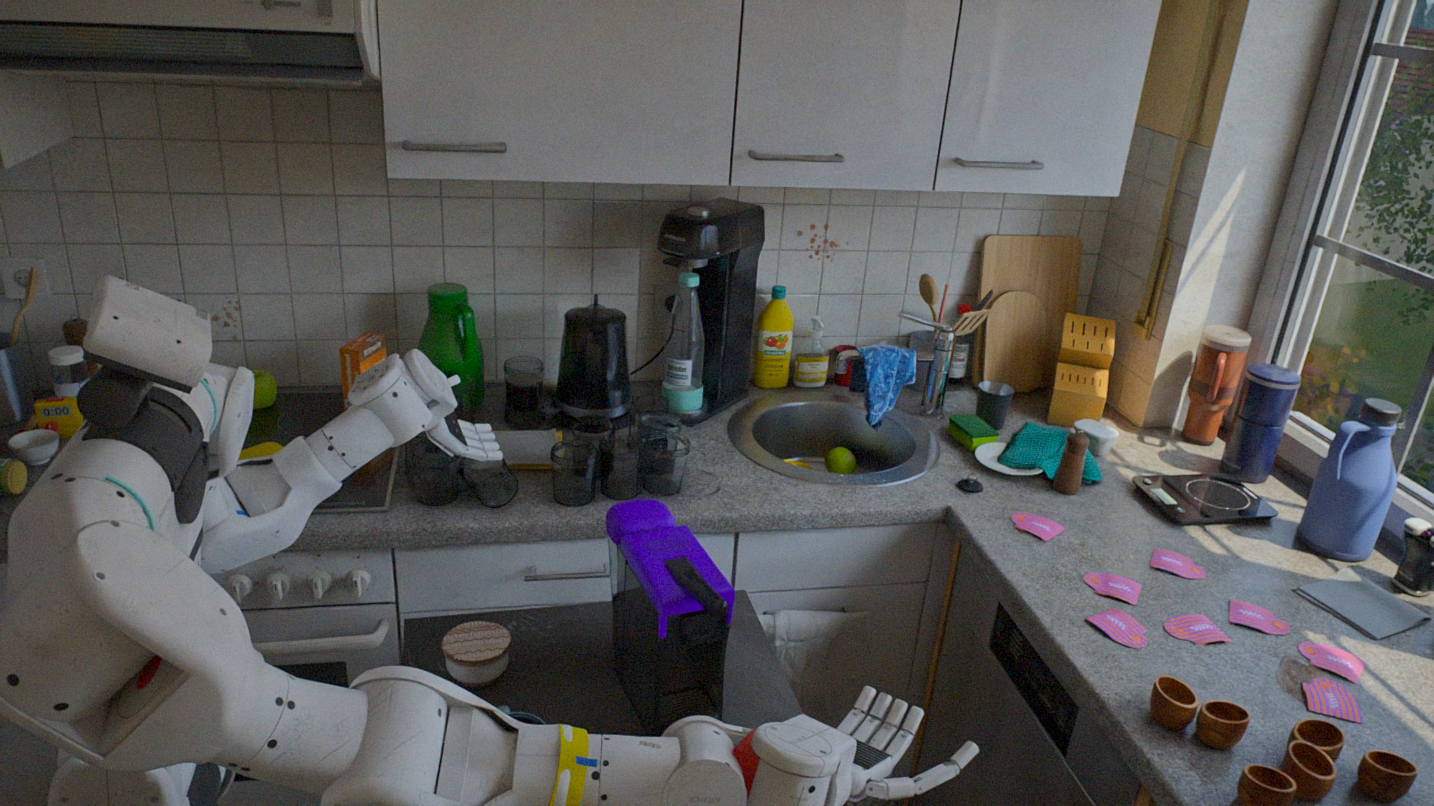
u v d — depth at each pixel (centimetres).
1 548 157.6
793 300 232.9
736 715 147.4
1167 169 216.9
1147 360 225.2
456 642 148.6
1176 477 201.9
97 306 85.4
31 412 196.9
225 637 78.4
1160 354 220.7
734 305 214.4
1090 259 243.3
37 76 174.7
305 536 166.9
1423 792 128.1
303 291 210.8
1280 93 200.4
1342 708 141.4
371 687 89.1
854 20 177.4
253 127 195.9
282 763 82.4
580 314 204.0
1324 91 197.7
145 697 76.8
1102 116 193.7
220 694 76.6
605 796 90.4
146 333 86.2
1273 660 151.9
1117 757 140.4
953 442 214.3
